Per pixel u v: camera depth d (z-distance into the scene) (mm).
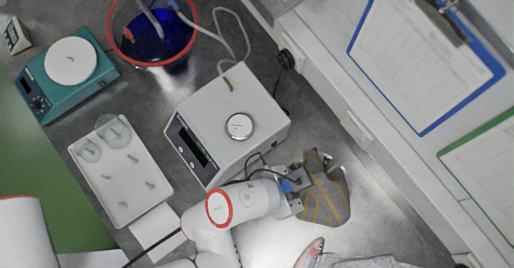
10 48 1293
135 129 1259
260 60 1314
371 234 1194
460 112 763
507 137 672
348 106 1025
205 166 1127
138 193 1212
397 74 834
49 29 1332
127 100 1279
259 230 1193
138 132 1257
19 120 2176
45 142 2150
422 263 1176
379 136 998
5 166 2120
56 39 1324
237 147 1084
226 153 1080
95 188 1213
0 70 2240
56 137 1251
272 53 1306
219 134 1092
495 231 904
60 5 1352
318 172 1092
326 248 1184
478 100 702
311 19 1028
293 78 1284
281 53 1102
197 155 1132
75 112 1269
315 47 1049
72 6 1351
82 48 1222
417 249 1185
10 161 2126
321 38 1044
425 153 960
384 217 1205
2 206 681
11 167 2119
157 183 1219
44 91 1211
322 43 1056
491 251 938
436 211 973
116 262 1240
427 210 1012
